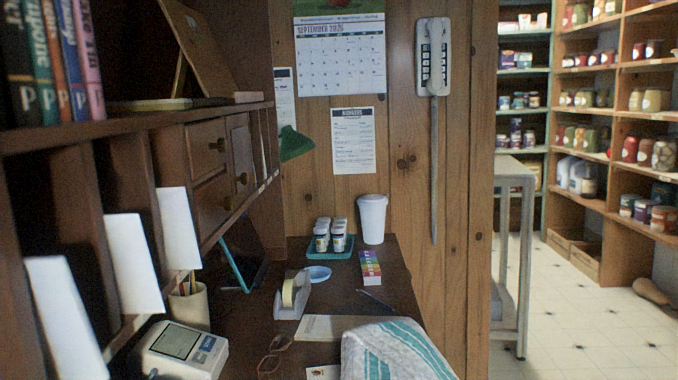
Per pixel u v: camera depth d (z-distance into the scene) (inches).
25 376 10.88
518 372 77.76
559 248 129.37
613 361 79.58
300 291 38.48
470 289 61.77
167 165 22.19
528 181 73.81
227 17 46.01
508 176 74.17
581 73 127.66
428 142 58.25
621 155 101.15
